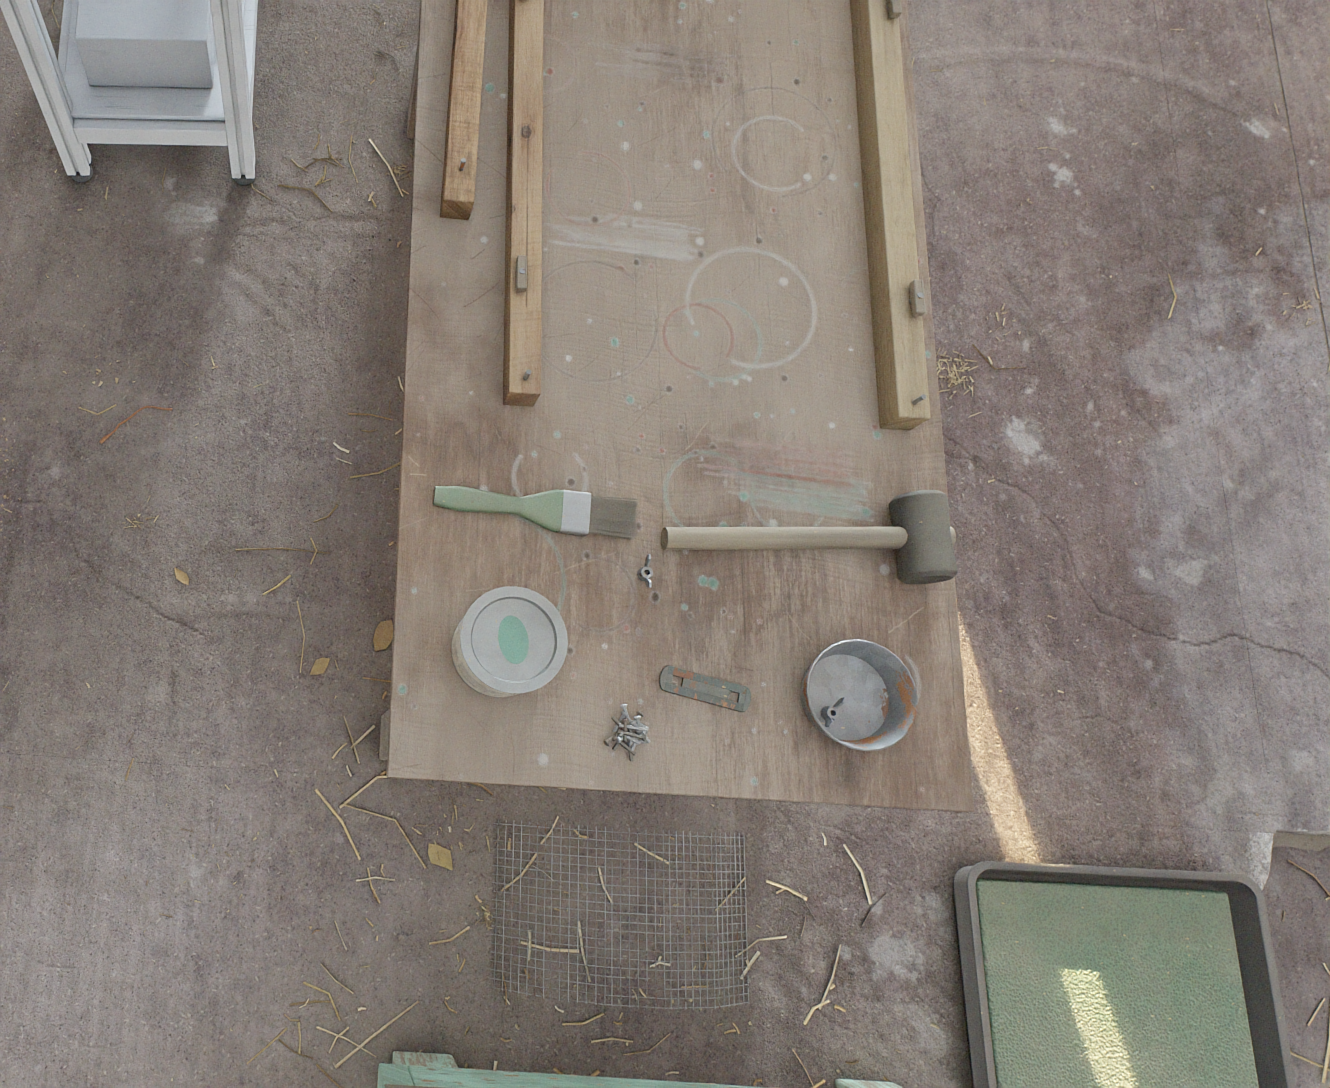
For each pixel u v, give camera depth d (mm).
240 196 1622
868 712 1018
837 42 1200
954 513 1505
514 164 1119
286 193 1623
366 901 1380
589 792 1413
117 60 1437
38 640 1460
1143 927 1342
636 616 1043
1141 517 1505
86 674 1449
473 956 1365
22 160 1637
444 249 1137
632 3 1212
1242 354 1564
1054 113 1659
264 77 1672
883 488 1075
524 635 956
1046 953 1334
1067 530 1500
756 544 1033
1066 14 1702
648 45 1198
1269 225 1613
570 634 1039
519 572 1053
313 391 1547
